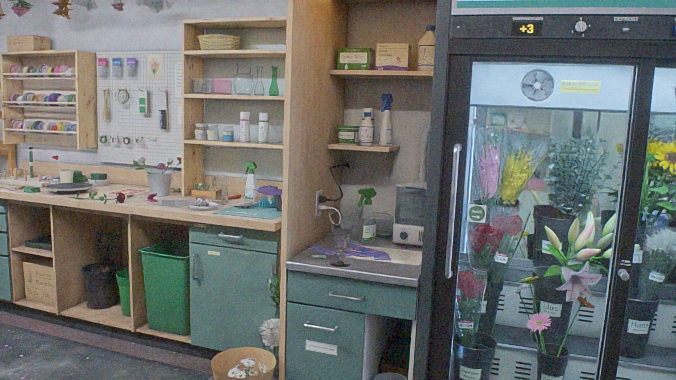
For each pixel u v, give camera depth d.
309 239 2.184
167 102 3.511
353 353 1.929
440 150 1.729
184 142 3.246
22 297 3.471
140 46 3.566
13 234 3.370
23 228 3.443
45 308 3.329
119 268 3.804
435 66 1.699
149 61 3.515
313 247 2.163
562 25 1.559
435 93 1.710
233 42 3.146
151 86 3.536
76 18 3.714
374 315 2.046
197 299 2.899
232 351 2.069
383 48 2.212
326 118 2.264
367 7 2.402
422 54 2.180
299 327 1.987
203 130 3.451
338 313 1.927
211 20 3.080
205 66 3.406
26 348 2.992
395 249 2.194
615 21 1.511
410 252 2.154
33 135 3.964
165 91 3.472
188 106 3.264
